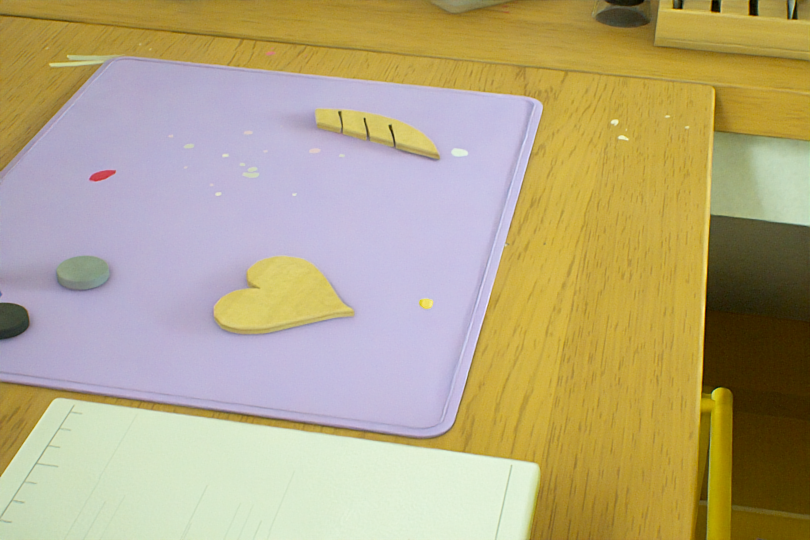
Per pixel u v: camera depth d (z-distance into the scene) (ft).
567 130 2.992
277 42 3.361
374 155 2.859
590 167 2.855
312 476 1.669
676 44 3.371
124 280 2.445
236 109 3.018
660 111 3.082
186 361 2.252
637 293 2.467
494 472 1.684
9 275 2.448
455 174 2.801
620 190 2.777
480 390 2.219
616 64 3.286
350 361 2.264
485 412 2.172
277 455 1.699
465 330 2.346
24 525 1.585
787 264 5.939
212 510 1.615
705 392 3.388
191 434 1.728
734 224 5.896
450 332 2.340
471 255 2.546
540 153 2.900
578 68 3.267
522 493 1.654
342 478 1.667
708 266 6.007
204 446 1.710
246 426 1.744
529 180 2.801
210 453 1.699
